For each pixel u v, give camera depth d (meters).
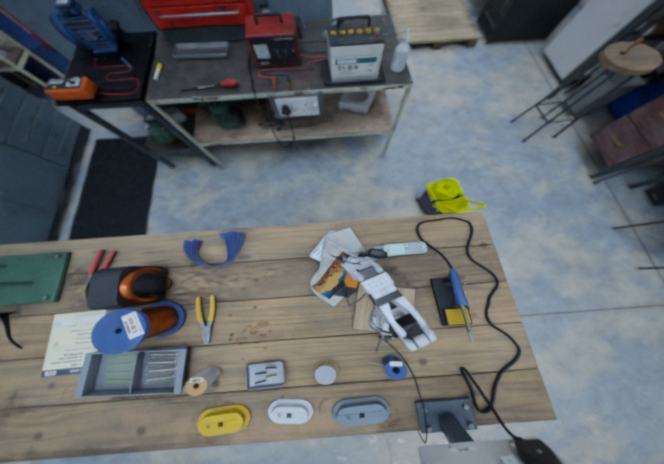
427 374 0.531
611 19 1.540
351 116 1.423
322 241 0.616
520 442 0.347
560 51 1.881
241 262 0.626
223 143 1.402
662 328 1.315
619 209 1.560
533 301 1.373
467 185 1.637
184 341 0.561
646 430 1.162
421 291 0.592
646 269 1.425
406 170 1.686
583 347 1.289
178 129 1.243
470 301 0.582
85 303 0.594
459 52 2.087
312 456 1.148
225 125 1.386
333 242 0.562
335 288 0.435
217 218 1.581
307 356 0.546
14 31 1.638
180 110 1.600
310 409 0.508
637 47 1.196
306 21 1.193
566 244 1.485
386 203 1.600
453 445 0.373
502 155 1.716
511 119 1.826
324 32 1.140
